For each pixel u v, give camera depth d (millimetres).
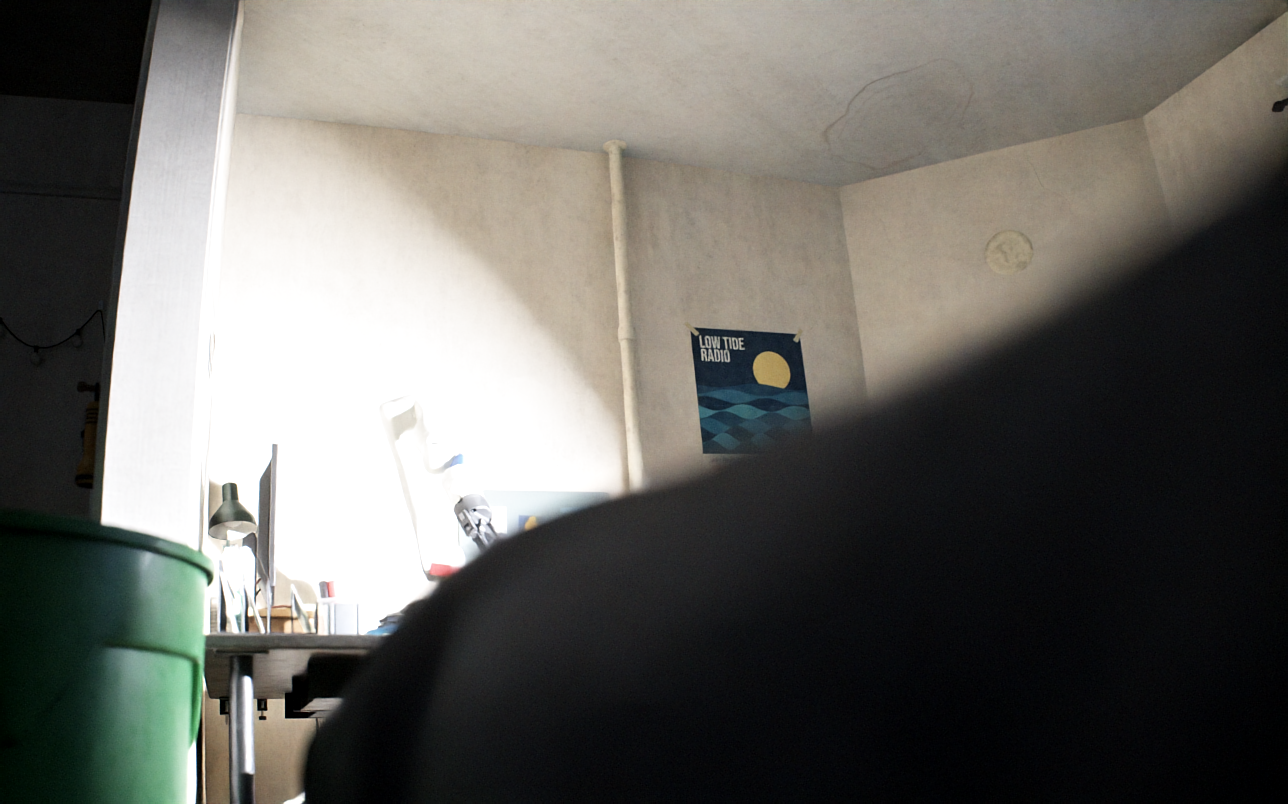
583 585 233
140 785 1118
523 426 3725
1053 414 116
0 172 3304
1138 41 3602
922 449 141
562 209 4039
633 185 4185
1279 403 81
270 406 3427
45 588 1048
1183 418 93
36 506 3062
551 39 3463
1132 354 108
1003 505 116
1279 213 97
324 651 1788
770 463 213
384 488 3486
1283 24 3434
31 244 3280
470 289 3807
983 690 104
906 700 116
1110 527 96
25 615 1026
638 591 205
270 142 3695
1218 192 112
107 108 3507
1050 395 119
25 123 3382
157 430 1740
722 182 4344
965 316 4202
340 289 3632
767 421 4078
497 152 4012
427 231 3813
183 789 1227
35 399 3151
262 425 3400
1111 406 107
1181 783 75
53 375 3193
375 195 3782
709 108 3924
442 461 2469
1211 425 88
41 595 1043
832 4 3376
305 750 663
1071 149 4185
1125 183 4064
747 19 3431
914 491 135
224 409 3369
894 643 123
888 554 133
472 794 203
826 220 4479
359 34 3341
